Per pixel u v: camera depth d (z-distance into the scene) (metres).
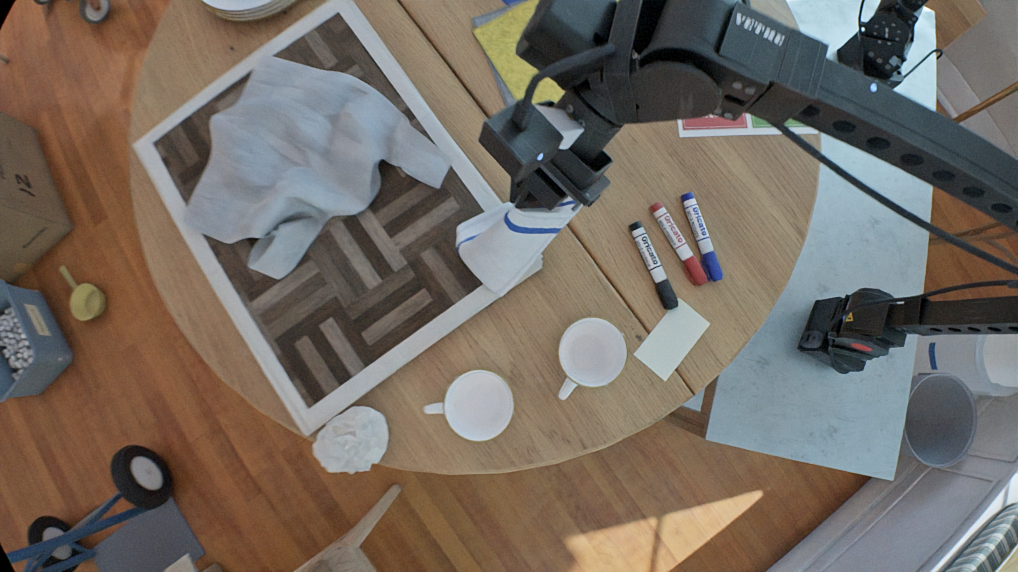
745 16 0.288
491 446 0.643
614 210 0.684
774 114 0.320
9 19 1.565
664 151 0.695
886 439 0.808
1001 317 0.465
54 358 1.315
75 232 1.449
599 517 1.355
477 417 0.637
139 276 1.432
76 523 1.332
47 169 1.462
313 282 0.646
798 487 1.366
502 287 0.626
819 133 0.702
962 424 1.167
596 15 0.335
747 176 0.692
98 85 1.515
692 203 0.669
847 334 0.670
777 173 0.693
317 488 1.359
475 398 0.640
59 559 1.197
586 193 0.421
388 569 1.333
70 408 1.378
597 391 0.652
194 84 0.706
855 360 0.760
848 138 0.318
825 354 0.768
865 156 0.874
